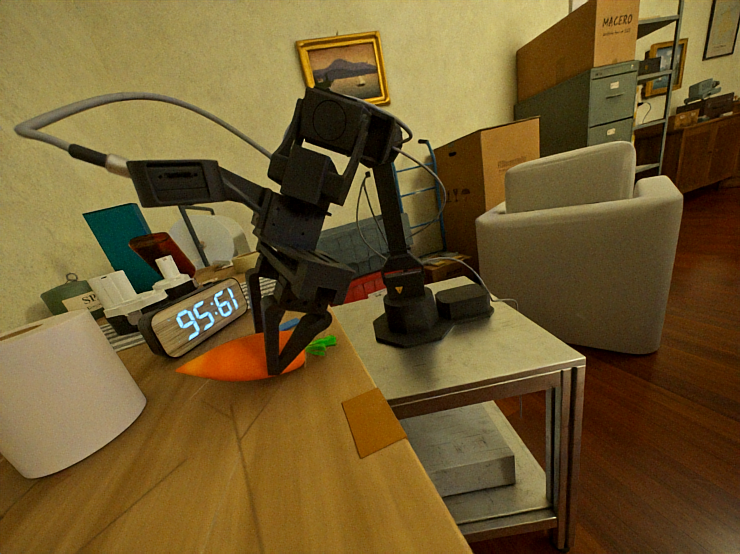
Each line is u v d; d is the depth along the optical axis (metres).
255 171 1.878
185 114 1.683
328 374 0.228
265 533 0.124
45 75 1.017
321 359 0.253
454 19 2.001
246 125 1.792
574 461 0.507
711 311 1.206
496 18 2.089
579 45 1.784
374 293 1.648
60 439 0.192
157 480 0.167
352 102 0.186
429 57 2.019
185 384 0.271
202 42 1.617
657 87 2.680
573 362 0.430
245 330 0.370
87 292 0.691
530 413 0.954
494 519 0.590
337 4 1.765
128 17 1.498
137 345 0.423
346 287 0.170
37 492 0.182
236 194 0.174
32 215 0.769
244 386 0.242
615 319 1.064
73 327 0.202
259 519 0.130
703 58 2.811
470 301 0.606
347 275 0.168
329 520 0.122
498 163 1.744
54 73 1.073
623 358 1.081
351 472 0.141
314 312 0.194
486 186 1.762
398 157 2.148
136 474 0.176
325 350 0.266
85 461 0.200
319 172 0.178
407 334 0.606
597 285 1.059
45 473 0.193
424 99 2.089
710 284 1.389
